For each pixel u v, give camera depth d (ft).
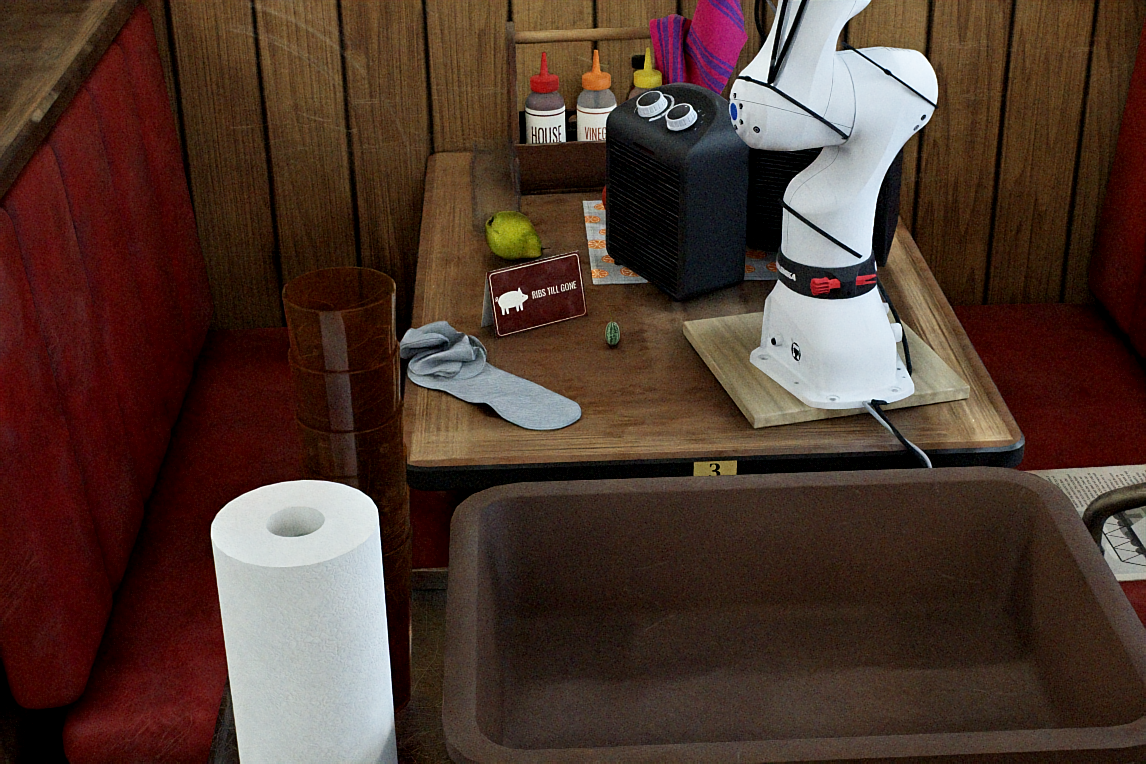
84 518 7.106
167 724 6.921
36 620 6.640
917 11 9.601
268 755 4.098
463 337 7.431
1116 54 9.763
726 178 7.698
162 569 7.802
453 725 4.136
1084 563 4.721
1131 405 9.057
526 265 7.617
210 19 9.442
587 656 5.063
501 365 7.382
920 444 6.721
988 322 10.009
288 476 8.531
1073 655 4.694
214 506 8.272
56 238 7.149
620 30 9.092
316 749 4.070
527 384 7.195
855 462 6.682
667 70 9.107
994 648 5.071
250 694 4.042
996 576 5.223
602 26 9.558
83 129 7.730
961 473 5.162
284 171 9.848
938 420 6.893
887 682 4.933
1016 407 9.046
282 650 3.942
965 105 9.857
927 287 8.043
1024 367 9.462
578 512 5.105
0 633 6.668
